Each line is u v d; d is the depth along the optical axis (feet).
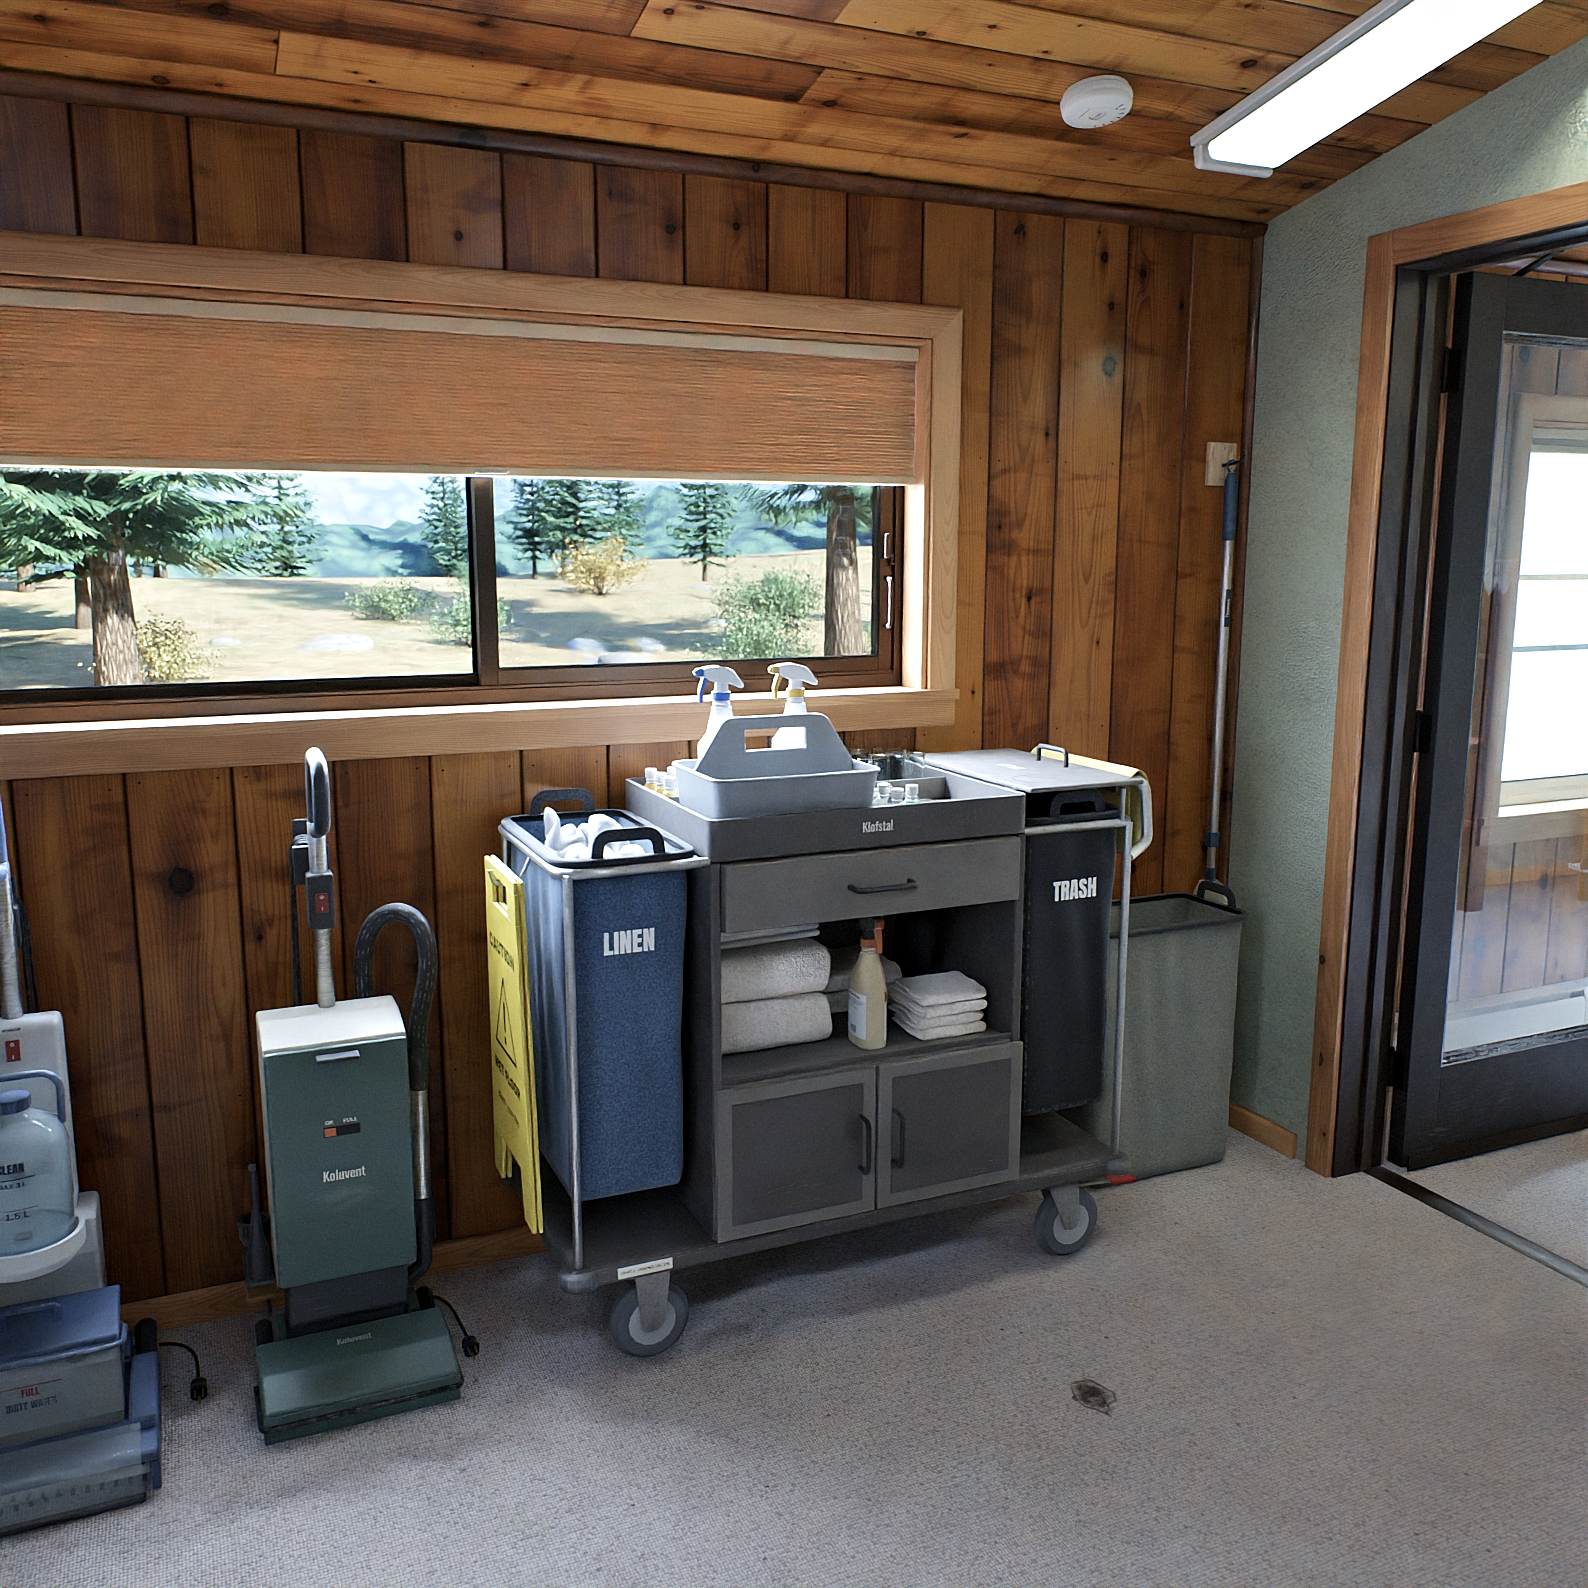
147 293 7.823
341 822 8.691
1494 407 9.987
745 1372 8.250
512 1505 7.103
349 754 8.606
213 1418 7.809
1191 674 11.230
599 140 8.603
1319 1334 8.655
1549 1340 8.592
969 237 9.822
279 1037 7.805
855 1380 8.172
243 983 8.603
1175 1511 7.063
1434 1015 10.725
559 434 8.985
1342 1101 10.704
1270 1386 8.117
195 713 8.532
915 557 10.163
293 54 7.399
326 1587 6.541
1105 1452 7.524
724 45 7.649
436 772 8.882
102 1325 7.315
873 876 8.222
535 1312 8.894
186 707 8.506
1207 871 11.399
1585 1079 11.596
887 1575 6.622
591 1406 7.922
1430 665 10.267
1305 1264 9.500
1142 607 10.928
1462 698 10.313
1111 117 8.532
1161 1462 7.442
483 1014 9.259
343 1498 7.153
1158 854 11.378
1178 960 10.531
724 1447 7.562
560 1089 8.082
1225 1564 6.695
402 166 8.251
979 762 9.692
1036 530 10.420
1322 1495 7.184
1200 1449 7.549
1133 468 10.691
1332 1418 7.819
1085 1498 7.159
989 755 10.020
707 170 8.926
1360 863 10.387
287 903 8.633
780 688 10.105
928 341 9.814
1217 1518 7.013
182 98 7.647
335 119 7.977
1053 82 8.343
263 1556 6.742
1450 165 9.218
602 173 8.720
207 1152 8.671
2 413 7.694
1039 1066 9.161
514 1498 7.155
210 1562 6.702
